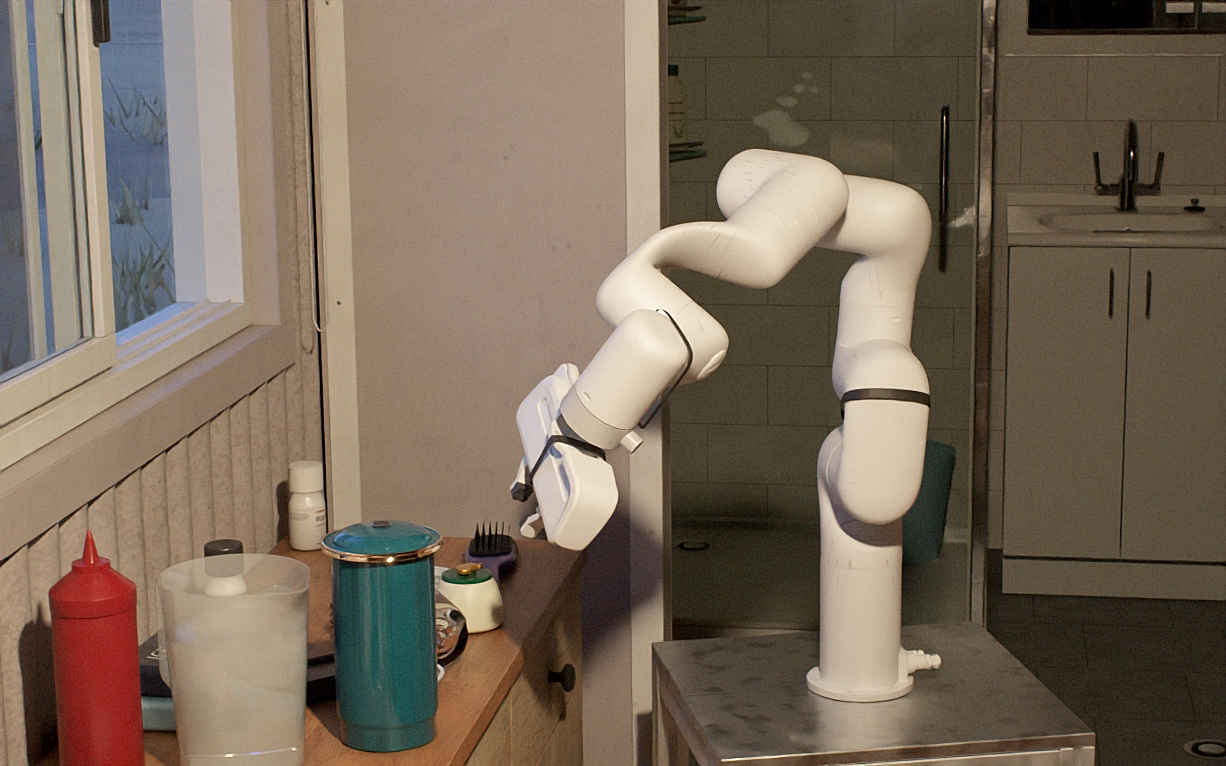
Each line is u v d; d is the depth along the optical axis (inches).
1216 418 202.76
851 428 101.79
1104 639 198.41
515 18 120.25
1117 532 206.19
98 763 85.02
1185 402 202.90
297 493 115.82
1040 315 203.36
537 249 122.55
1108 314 201.07
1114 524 206.08
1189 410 202.99
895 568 106.40
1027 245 201.47
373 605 87.43
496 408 124.69
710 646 114.57
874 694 106.33
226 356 110.31
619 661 126.51
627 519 124.79
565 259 122.43
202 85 114.90
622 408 90.32
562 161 121.38
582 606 126.20
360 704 88.41
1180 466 204.11
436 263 123.58
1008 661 111.76
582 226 121.92
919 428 101.96
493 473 125.46
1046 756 102.10
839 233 101.78
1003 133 217.99
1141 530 205.81
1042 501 206.69
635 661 126.03
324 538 89.10
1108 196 217.13
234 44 114.58
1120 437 204.43
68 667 84.44
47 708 91.00
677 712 109.52
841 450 102.37
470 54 121.00
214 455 110.22
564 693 113.60
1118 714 180.38
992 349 222.28
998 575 217.31
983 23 181.75
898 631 107.33
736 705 106.21
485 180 122.24
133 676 85.37
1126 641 197.81
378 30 121.52
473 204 122.61
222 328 113.65
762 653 113.41
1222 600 208.80
